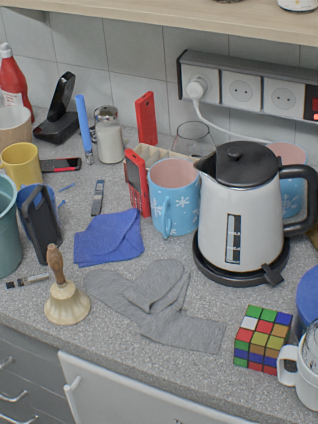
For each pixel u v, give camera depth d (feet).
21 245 3.696
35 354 3.731
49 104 5.191
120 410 3.294
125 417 3.319
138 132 4.429
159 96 4.551
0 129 4.343
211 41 4.081
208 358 2.919
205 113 4.420
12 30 4.954
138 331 3.122
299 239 3.578
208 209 3.225
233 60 4.005
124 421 3.359
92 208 4.004
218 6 3.338
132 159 3.734
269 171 3.062
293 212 3.747
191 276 3.430
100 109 4.297
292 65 3.866
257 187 3.014
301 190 3.694
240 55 4.024
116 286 3.410
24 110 4.581
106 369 3.152
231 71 3.935
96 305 3.311
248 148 3.224
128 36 4.404
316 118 3.794
